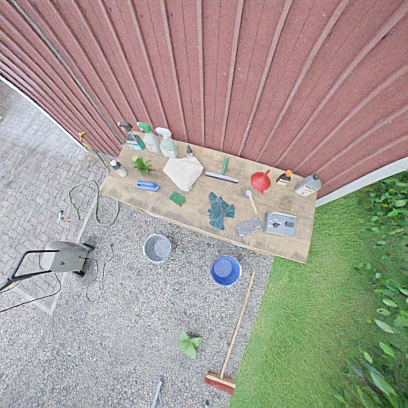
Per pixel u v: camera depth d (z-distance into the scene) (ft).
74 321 5.076
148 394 4.279
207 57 1.939
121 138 5.159
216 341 4.783
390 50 1.255
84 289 5.488
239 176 3.585
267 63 1.708
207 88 2.451
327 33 1.236
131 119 3.945
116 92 3.108
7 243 6.191
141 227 6.195
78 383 4.455
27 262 5.862
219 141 3.692
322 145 2.558
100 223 6.230
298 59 1.555
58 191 6.928
